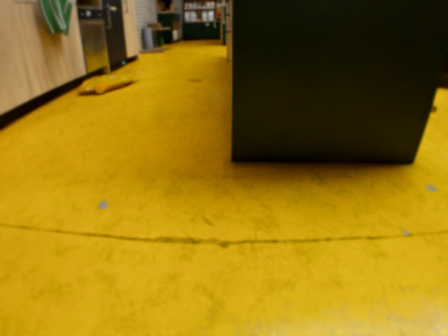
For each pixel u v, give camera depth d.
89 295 0.430
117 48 2.701
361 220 0.601
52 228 0.583
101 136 1.082
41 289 0.429
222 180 0.772
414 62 0.654
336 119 0.770
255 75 0.712
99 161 0.884
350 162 0.849
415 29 0.602
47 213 0.632
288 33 0.645
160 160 0.883
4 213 0.623
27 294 0.414
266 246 0.545
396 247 0.514
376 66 0.673
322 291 0.438
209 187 0.742
